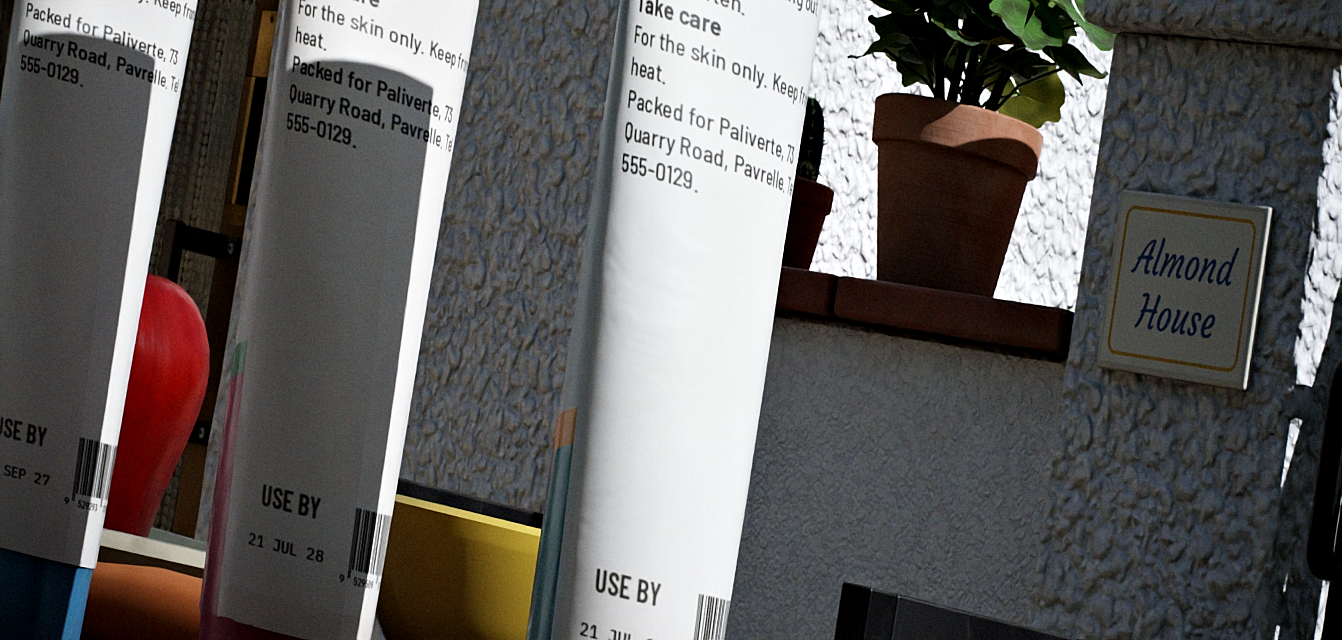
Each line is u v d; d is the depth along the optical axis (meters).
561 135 2.976
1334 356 2.425
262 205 0.663
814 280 2.717
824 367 2.720
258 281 0.662
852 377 2.700
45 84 0.728
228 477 0.664
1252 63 2.458
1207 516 2.431
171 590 0.867
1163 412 2.471
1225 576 2.413
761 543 2.741
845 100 3.032
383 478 0.669
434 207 0.681
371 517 0.666
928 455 2.635
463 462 3.006
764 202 0.610
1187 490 2.446
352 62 0.665
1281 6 2.424
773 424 2.751
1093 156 3.267
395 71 0.671
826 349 2.723
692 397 0.597
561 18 2.995
